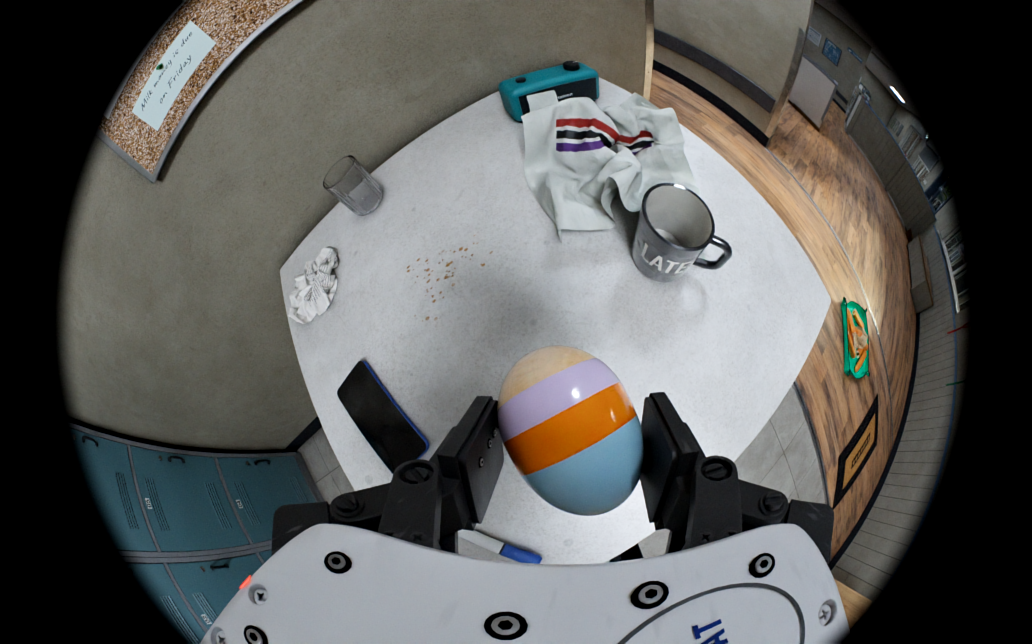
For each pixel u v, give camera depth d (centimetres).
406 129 44.2
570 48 42.5
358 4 14.3
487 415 9.2
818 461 61.8
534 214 37.0
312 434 118.1
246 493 62.9
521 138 41.0
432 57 32.7
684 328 29.9
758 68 57.5
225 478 55.9
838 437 59.2
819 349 77.3
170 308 24.0
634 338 31.0
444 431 32.6
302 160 34.3
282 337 62.4
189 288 27.9
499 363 33.3
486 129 43.2
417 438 32.1
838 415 63.2
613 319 31.9
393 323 37.3
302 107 25.9
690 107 122.3
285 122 25.7
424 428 33.2
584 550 25.8
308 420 106.2
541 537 27.3
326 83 25.3
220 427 59.0
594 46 43.5
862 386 57.4
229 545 31.6
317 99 26.7
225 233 30.4
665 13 74.0
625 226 34.2
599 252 34.1
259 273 43.8
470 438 7.9
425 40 28.5
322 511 5.1
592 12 32.5
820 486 55.5
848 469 45.7
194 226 22.3
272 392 74.0
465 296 36.1
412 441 32.1
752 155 106.7
